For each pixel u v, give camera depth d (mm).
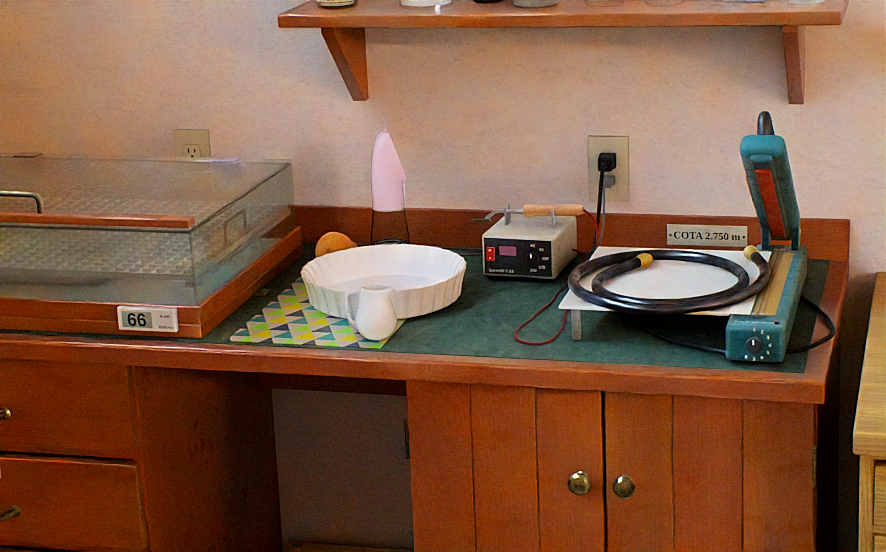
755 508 2657
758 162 2610
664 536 2709
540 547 2771
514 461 2742
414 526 2820
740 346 2615
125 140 3439
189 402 3119
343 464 3509
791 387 2570
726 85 3097
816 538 2671
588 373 2648
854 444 2433
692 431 2649
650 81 3131
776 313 2655
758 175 2647
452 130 3254
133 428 2914
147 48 3372
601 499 2720
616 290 2792
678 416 2649
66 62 3426
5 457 2993
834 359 3003
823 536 2843
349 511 3535
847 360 3177
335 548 3500
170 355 2831
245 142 3372
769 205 2780
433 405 2752
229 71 3340
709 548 2695
